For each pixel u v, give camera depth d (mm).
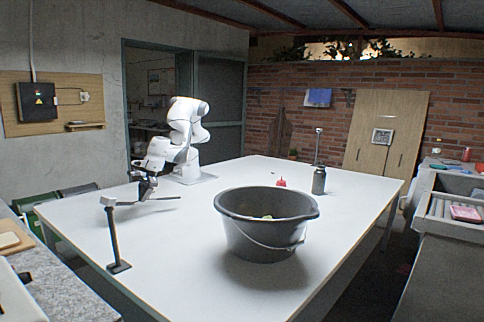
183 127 1345
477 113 2466
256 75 3851
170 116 1354
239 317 666
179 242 1036
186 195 1546
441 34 2516
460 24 2366
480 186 1666
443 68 2546
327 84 3303
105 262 878
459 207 1165
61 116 2158
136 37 2521
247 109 4071
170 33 2802
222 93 3495
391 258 2021
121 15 2347
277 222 787
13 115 1878
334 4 2182
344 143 3342
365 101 3044
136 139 5435
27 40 1834
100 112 2413
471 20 2189
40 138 2081
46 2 1849
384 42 4816
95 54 2267
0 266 538
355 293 1628
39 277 607
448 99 2586
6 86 1796
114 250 825
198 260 921
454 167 2000
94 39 2224
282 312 686
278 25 3498
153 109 4906
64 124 2191
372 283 1724
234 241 896
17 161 1978
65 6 1966
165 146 1199
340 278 1489
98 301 548
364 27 2838
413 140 2774
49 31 1934
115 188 1619
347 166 3186
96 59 2285
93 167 2489
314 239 1085
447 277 1060
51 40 1965
